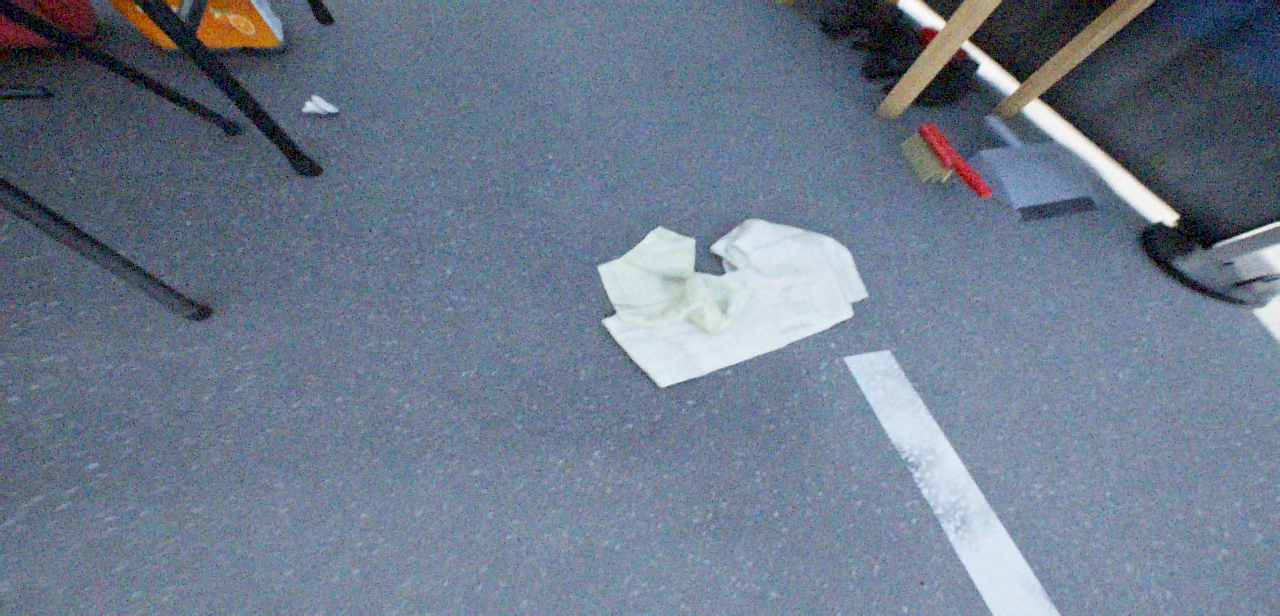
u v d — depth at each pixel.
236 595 0.371
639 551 0.432
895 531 0.477
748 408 0.530
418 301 0.543
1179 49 0.816
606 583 0.413
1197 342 0.703
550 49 0.890
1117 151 0.904
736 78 0.934
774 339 0.586
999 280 0.715
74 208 0.544
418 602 0.386
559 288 0.583
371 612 0.378
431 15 0.895
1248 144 0.750
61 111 0.623
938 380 0.592
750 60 0.984
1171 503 0.543
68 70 0.668
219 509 0.401
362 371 0.487
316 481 0.424
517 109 0.772
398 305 0.536
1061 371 0.631
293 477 0.423
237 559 0.384
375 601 0.382
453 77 0.795
